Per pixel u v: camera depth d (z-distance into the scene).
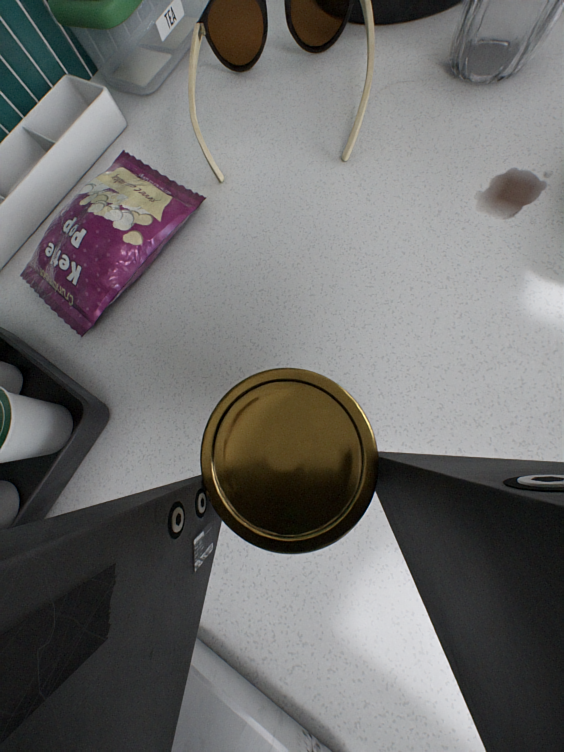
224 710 0.119
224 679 0.128
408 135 0.195
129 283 0.199
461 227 0.170
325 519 0.071
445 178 0.181
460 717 0.116
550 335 0.146
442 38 0.212
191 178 0.226
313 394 0.080
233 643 0.139
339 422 0.076
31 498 0.151
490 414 0.142
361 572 0.136
